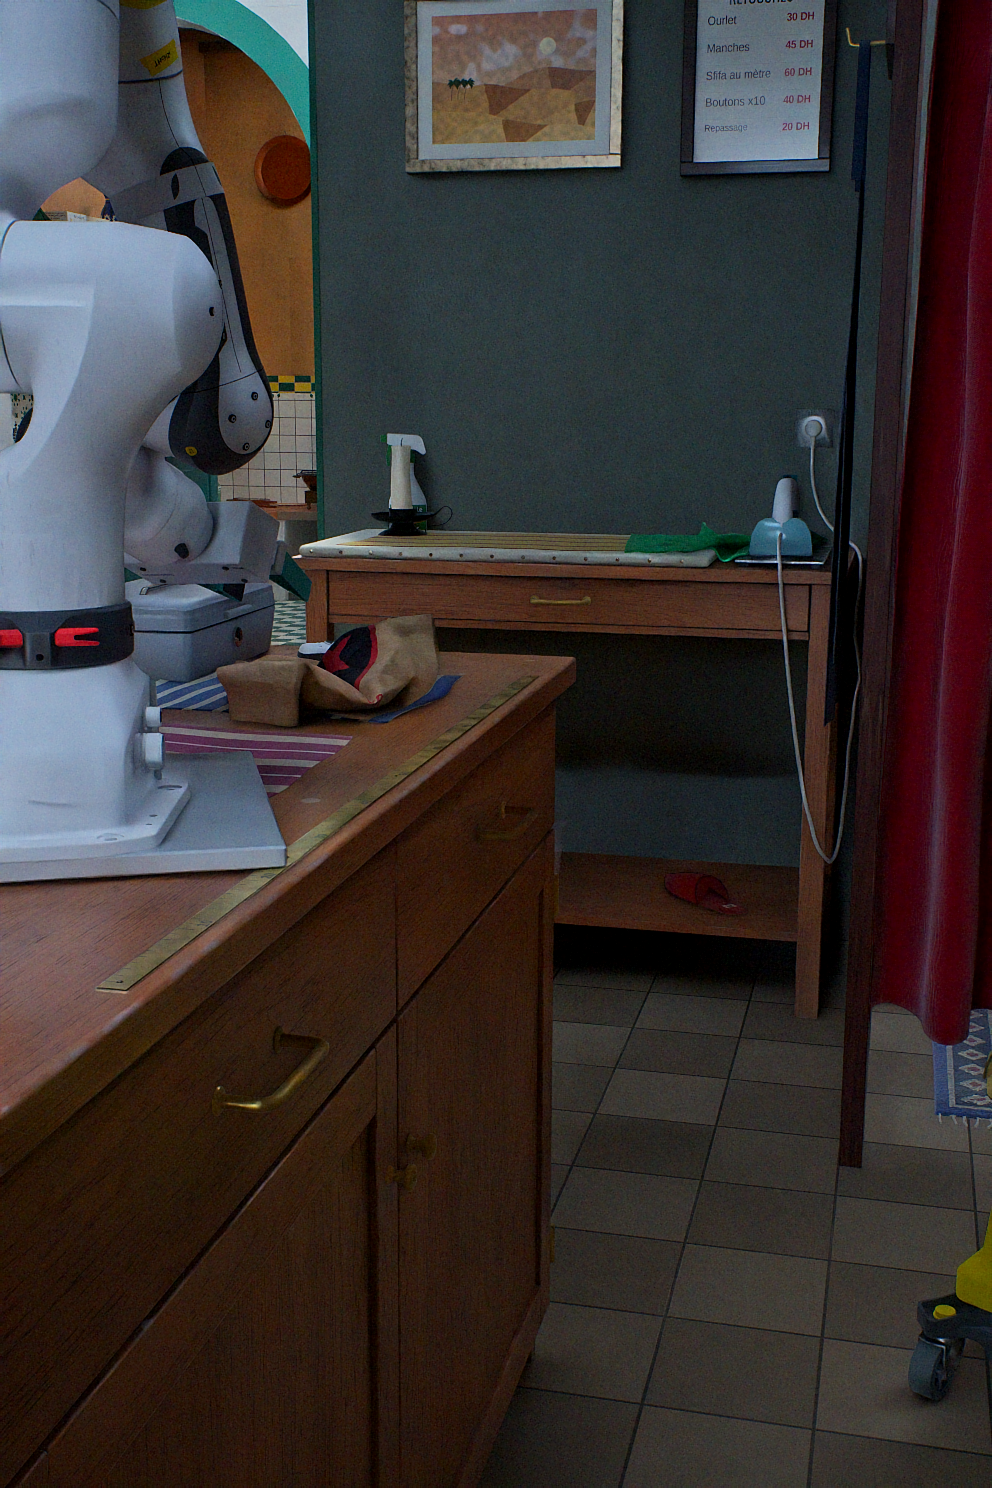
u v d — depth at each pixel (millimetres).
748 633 3169
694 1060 3073
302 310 9900
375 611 3326
